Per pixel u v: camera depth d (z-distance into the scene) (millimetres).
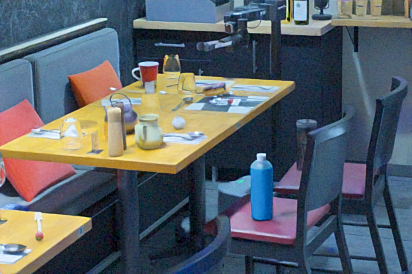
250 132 5956
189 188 4920
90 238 4614
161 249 5119
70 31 5228
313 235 4014
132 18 6081
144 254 5061
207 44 4979
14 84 4635
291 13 5810
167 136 4068
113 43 5486
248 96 4747
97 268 4653
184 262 2603
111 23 5843
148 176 5082
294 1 5744
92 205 4590
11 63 4663
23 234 3109
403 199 5763
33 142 4080
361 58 6083
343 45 6103
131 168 3828
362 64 6088
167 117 4412
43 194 4432
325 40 5761
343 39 6095
